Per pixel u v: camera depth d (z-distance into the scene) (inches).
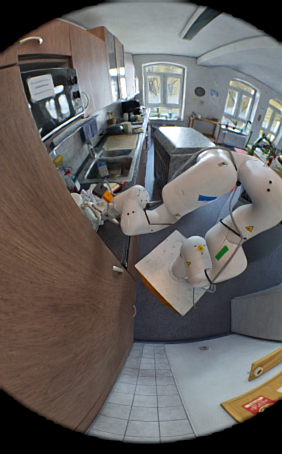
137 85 75.36
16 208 3.94
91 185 37.09
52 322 5.20
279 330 15.49
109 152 50.96
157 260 26.70
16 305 3.14
